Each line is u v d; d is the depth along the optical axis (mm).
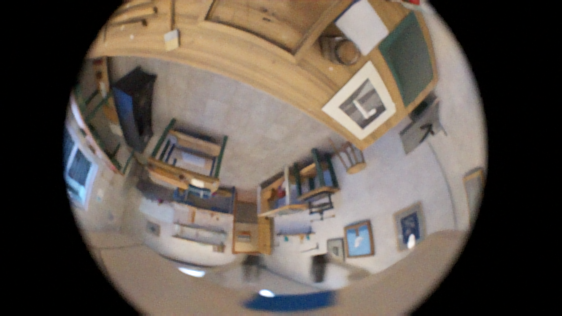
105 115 645
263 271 2485
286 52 252
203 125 1579
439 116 308
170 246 1860
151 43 142
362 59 254
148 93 845
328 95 378
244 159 2320
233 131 1721
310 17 179
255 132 1762
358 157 1753
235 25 190
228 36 216
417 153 863
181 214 2616
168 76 897
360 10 120
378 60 240
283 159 2364
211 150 1701
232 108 1406
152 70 750
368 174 1511
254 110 1456
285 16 182
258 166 2548
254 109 1444
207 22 157
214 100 1285
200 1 104
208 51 239
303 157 2336
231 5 142
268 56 276
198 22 149
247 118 1550
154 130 1507
